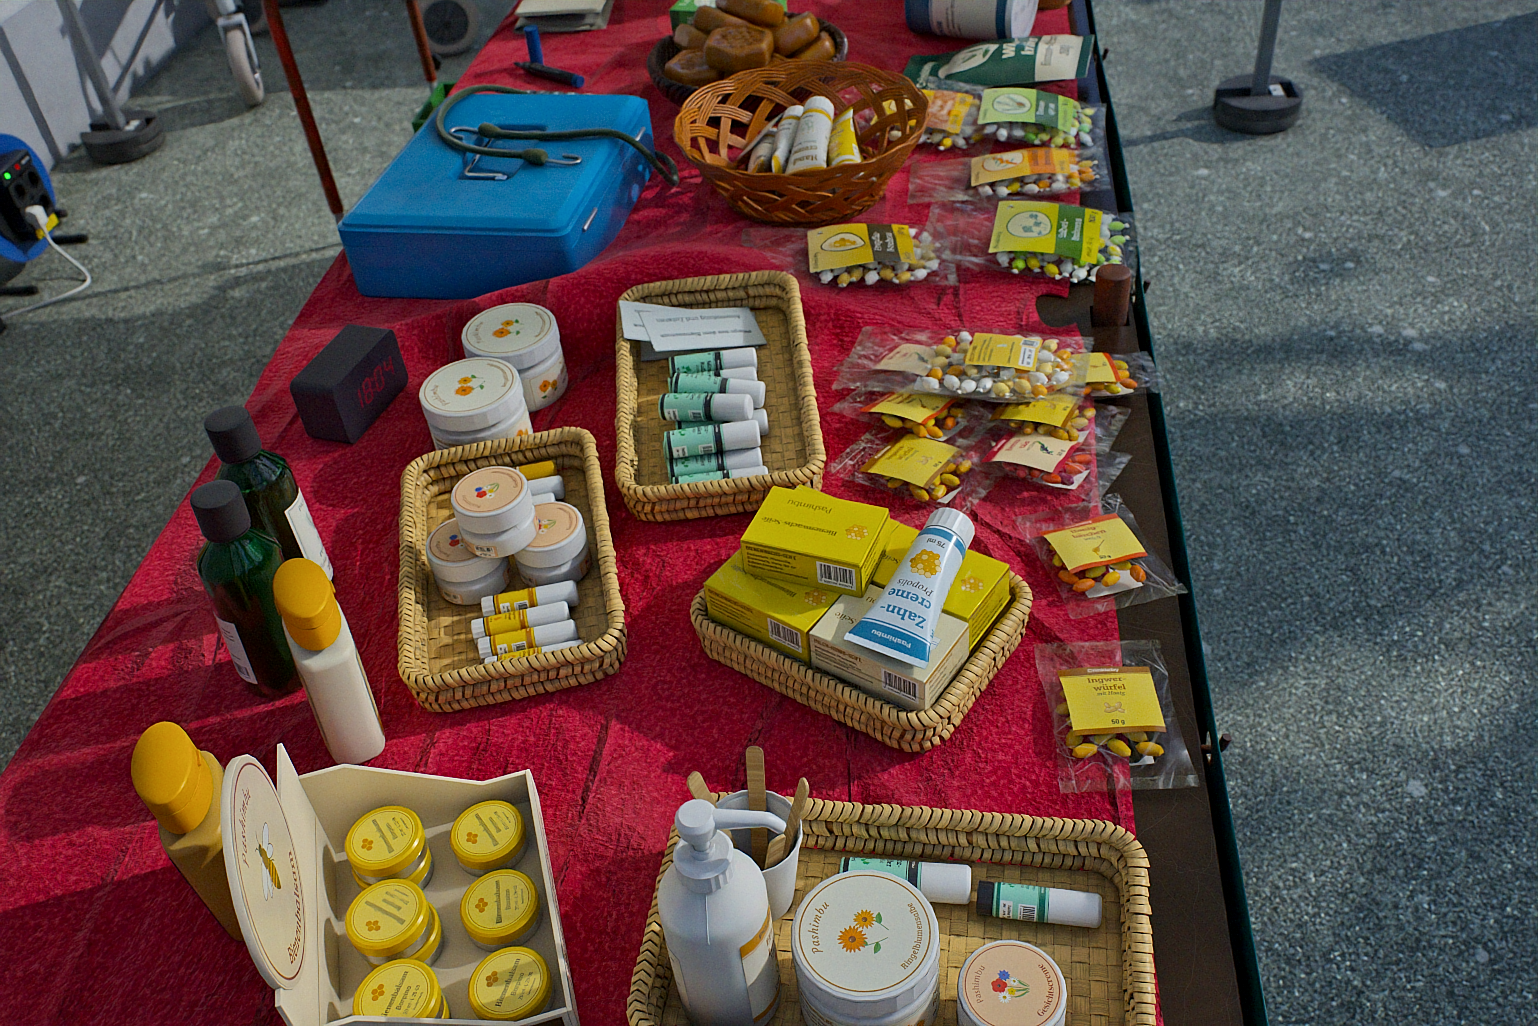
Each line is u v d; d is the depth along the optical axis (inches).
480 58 71.34
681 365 45.55
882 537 35.69
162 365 110.14
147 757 29.43
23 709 82.04
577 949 30.90
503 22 74.99
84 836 34.53
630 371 45.40
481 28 160.71
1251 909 65.12
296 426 47.41
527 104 57.93
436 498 43.48
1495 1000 60.72
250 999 30.61
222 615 35.78
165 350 111.85
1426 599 79.33
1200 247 110.61
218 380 107.77
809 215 54.06
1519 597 78.85
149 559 42.58
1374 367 96.55
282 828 28.71
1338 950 63.15
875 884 28.24
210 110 148.88
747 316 48.00
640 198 58.06
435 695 35.83
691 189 58.28
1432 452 89.12
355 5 170.24
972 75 61.88
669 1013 29.28
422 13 150.45
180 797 28.76
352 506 43.81
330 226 125.97
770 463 43.10
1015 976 27.38
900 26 70.03
